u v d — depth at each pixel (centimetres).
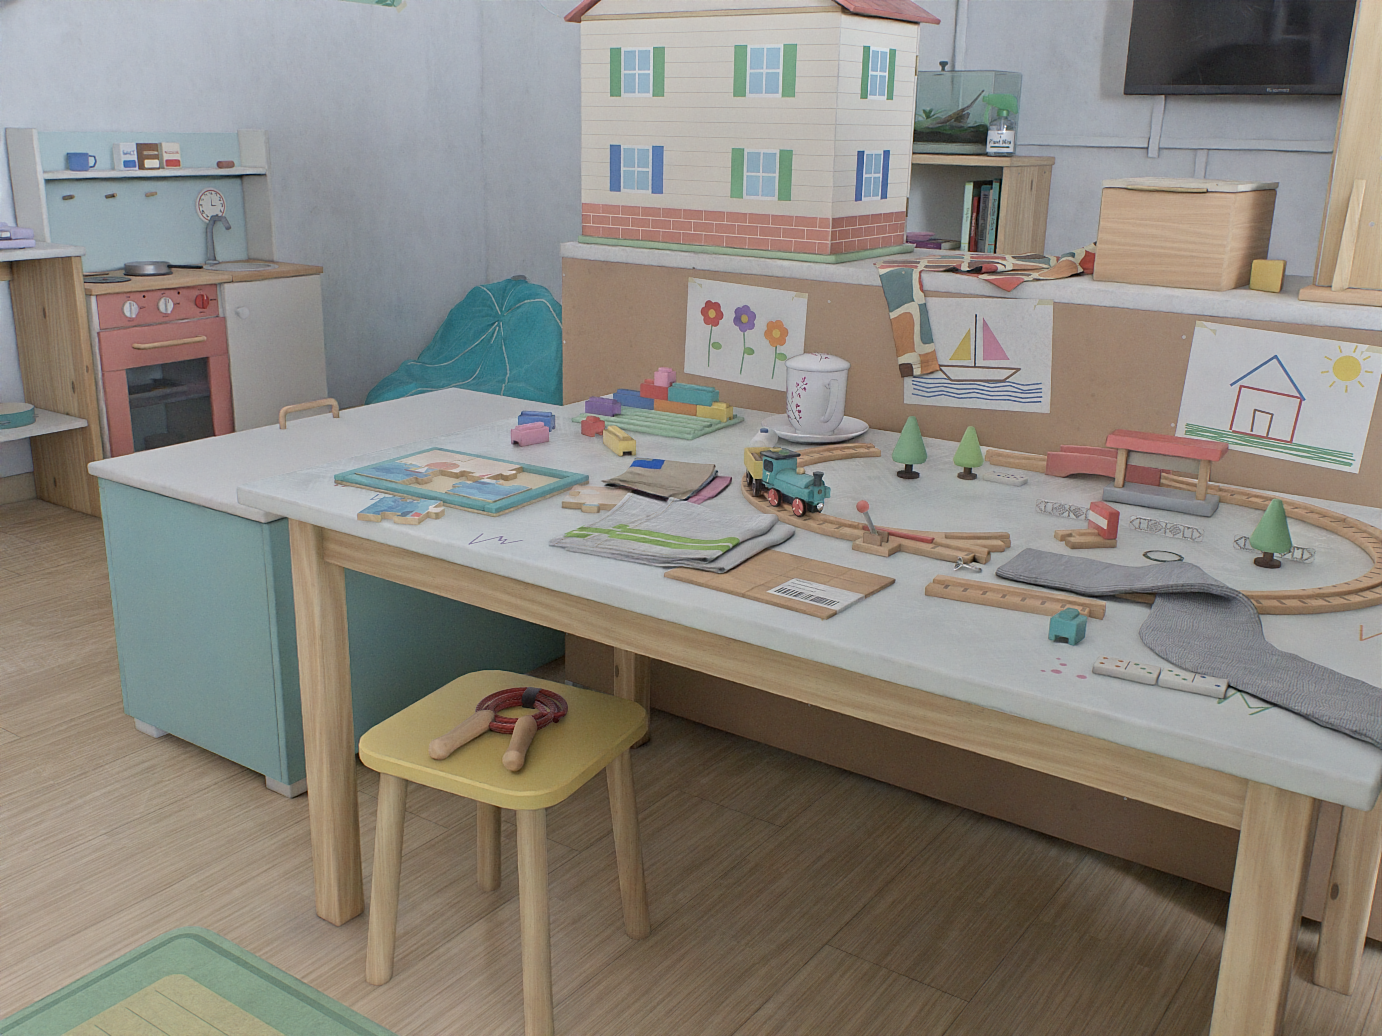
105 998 154.5
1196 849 176.4
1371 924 165.4
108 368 330.1
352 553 152.6
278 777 199.5
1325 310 152.7
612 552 130.6
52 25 337.4
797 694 120.4
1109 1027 153.1
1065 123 350.5
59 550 312.9
